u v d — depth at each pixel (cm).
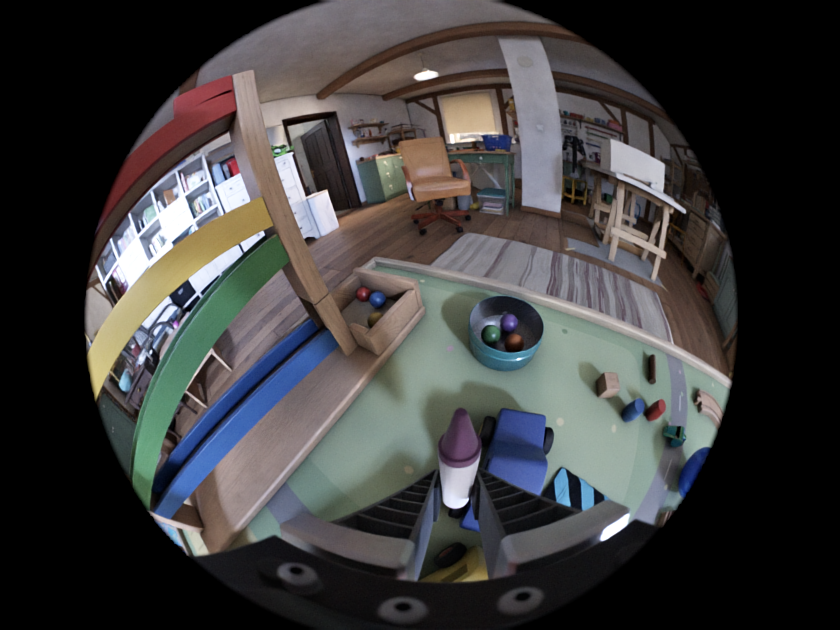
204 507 7.8
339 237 231.2
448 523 11.5
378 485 15.2
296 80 99.8
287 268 17.8
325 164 301.4
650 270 93.4
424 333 28.5
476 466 6.3
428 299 33.5
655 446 7.2
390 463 16.8
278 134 142.2
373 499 14.1
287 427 19.1
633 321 69.7
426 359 25.3
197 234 8.0
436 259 143.9
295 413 20.5
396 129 308.4
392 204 308.7
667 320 58.4
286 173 177.8
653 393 11.8
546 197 176.7
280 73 68.3
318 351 21.4
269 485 13.5
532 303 28.5
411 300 27.3
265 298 161.7
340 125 235.1
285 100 136.3
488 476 7.9
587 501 8.2
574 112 147.1
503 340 24.7
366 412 21.4
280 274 193.7
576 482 10.3
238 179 131.8
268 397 16.7
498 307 26.9
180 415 73.2
